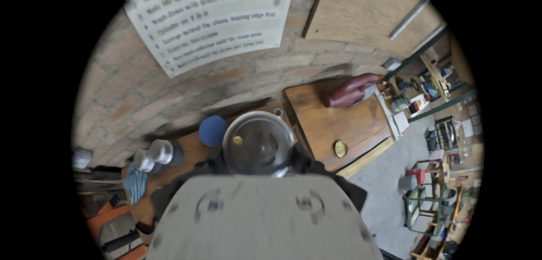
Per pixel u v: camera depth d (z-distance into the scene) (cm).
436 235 64.6
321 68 47.3
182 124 45.1
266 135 12.1
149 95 22.7
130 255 28.0
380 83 68.6
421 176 124.8
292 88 54.3
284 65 38.9
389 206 144.2
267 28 22.0
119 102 16.2
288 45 30.4
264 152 12.0
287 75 45.4
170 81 23.8
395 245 132.7
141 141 36.7
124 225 53.6
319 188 6.6
